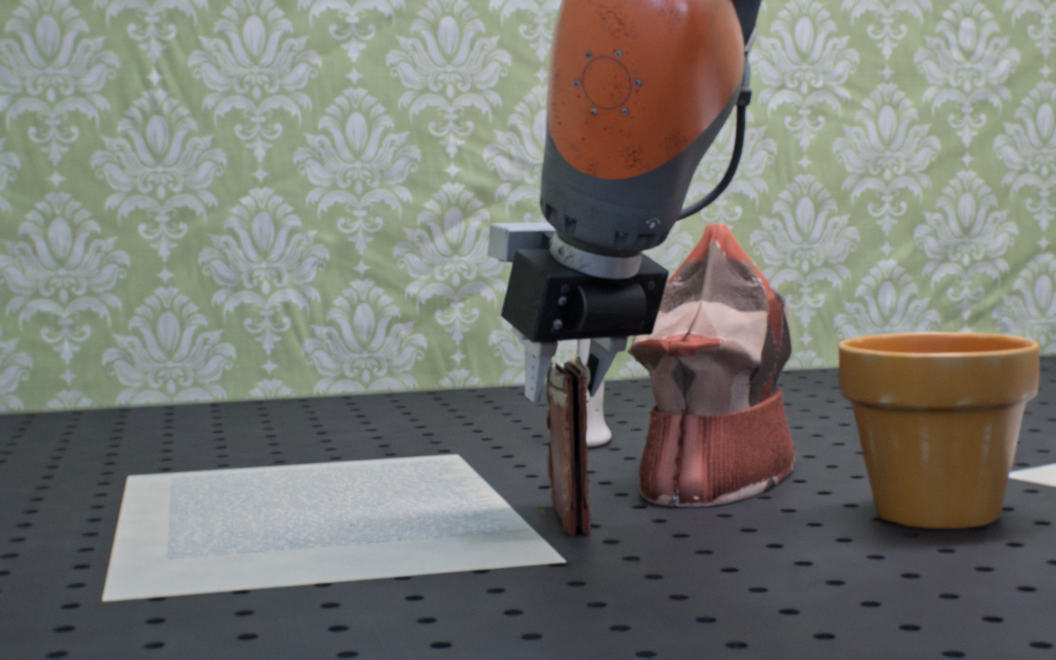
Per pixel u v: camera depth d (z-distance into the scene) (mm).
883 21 1952
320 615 897
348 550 1054
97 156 1739
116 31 1730
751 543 1047
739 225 1933
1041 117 2020
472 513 1162
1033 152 2022
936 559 992
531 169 1861
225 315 1791
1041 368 1929
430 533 1099
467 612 896
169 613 909
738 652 809
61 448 1504
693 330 1187
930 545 1030
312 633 861
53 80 1719
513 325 1078
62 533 1128
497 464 1362
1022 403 1067
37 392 1749
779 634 839
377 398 1801
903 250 1992
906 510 1080
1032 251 2037
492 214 1855
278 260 1800
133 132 1745
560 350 1894
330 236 1811
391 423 1610
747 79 1084
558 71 997
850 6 1939
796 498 1190
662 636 840
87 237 1745
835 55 1941
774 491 1218
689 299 1242
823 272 1968
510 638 843
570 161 1015
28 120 1717
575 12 974
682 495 1168
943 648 807
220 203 1777
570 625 865
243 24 1762
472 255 1855
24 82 1712
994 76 1997
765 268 1948
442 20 1817
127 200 1751
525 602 914
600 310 1061
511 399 1766
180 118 1756
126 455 1454
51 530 1139
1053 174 2033
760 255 1944
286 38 1775
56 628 884
